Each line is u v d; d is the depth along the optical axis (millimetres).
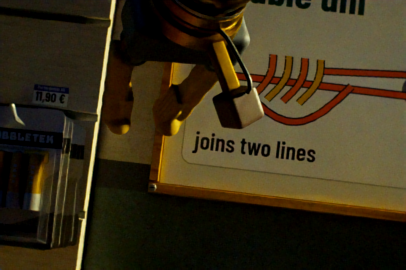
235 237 803
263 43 812
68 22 796
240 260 801
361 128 803
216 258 802
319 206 789
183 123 806
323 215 804
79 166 774
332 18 814
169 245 803
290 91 807
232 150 802
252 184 799
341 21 814
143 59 551
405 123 803
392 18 813
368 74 808
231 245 803
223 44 537
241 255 802
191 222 805
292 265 800
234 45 558
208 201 807
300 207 790
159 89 819
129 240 804
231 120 519
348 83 807
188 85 627
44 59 793
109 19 801
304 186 798
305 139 803
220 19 520
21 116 669
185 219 806
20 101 789
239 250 802
